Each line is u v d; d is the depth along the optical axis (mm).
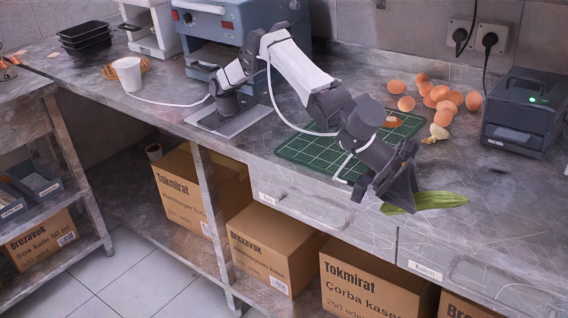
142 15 1870
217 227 1613
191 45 1612
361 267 1429
